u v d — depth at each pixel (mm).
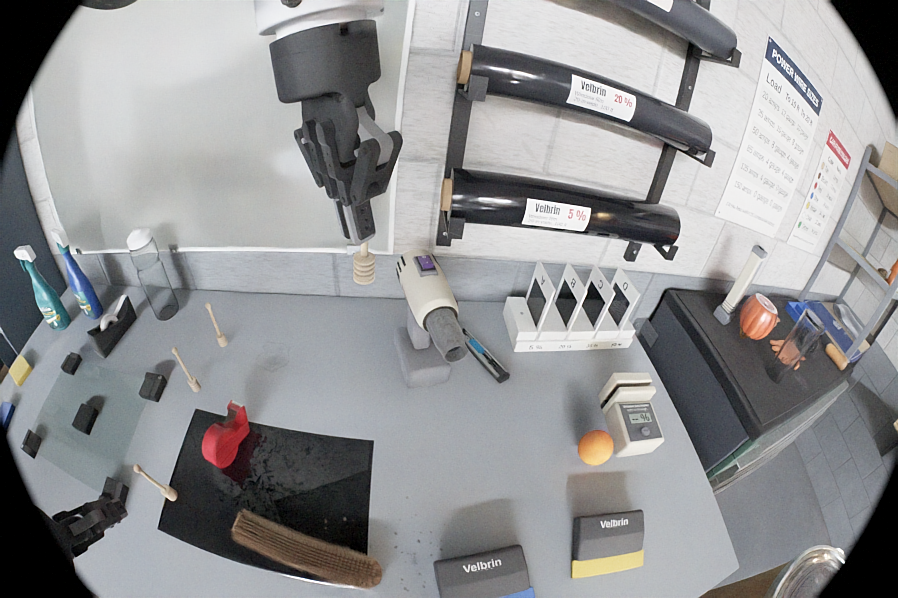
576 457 503
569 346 697
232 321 628
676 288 863
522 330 666
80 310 509
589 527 374
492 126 554
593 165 614
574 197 540
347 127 187
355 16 152
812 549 241
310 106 204
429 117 534
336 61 157
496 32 443
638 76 492
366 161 189
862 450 719
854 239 851
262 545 301
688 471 471
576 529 381
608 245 742
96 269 578
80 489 221
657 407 597
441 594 296
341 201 239
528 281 785
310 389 544
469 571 320
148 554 218
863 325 942
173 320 588
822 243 832
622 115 443
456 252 716
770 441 474
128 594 146
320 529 357
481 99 404
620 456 498
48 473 193
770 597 207
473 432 529
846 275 1044
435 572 322
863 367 892
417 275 500
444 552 362
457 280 762
